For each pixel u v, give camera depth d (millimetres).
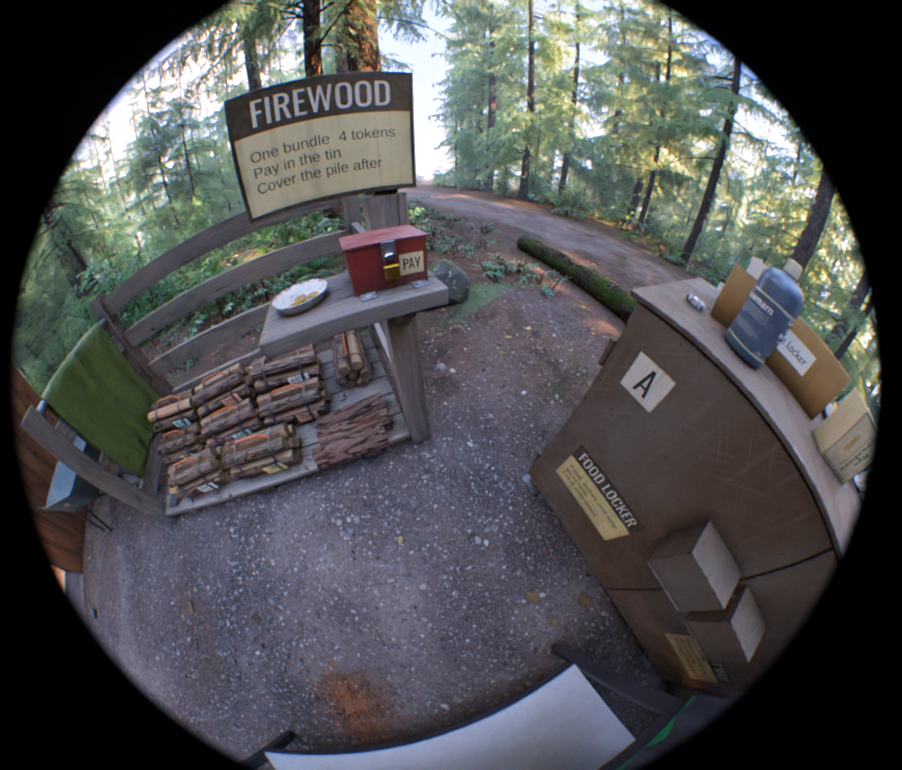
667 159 4742
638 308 328
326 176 311
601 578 576
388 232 376
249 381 1029
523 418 1264
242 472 792
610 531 519
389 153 326
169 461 760
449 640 570
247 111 147
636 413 393
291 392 1046
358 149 297
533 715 228
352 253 328
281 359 1024
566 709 220
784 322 119
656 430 353
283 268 1018
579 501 638
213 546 682
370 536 857
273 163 245
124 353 623
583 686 273
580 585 676
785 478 101
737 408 191
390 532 873
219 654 307
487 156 9623
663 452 343
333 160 294
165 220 4269
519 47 4007
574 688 275
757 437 158
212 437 918
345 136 268
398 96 240
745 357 201
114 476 379
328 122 235
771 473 128
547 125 6192
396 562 787
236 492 820
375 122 268
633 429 408
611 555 523
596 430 515
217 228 684
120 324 560
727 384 205
